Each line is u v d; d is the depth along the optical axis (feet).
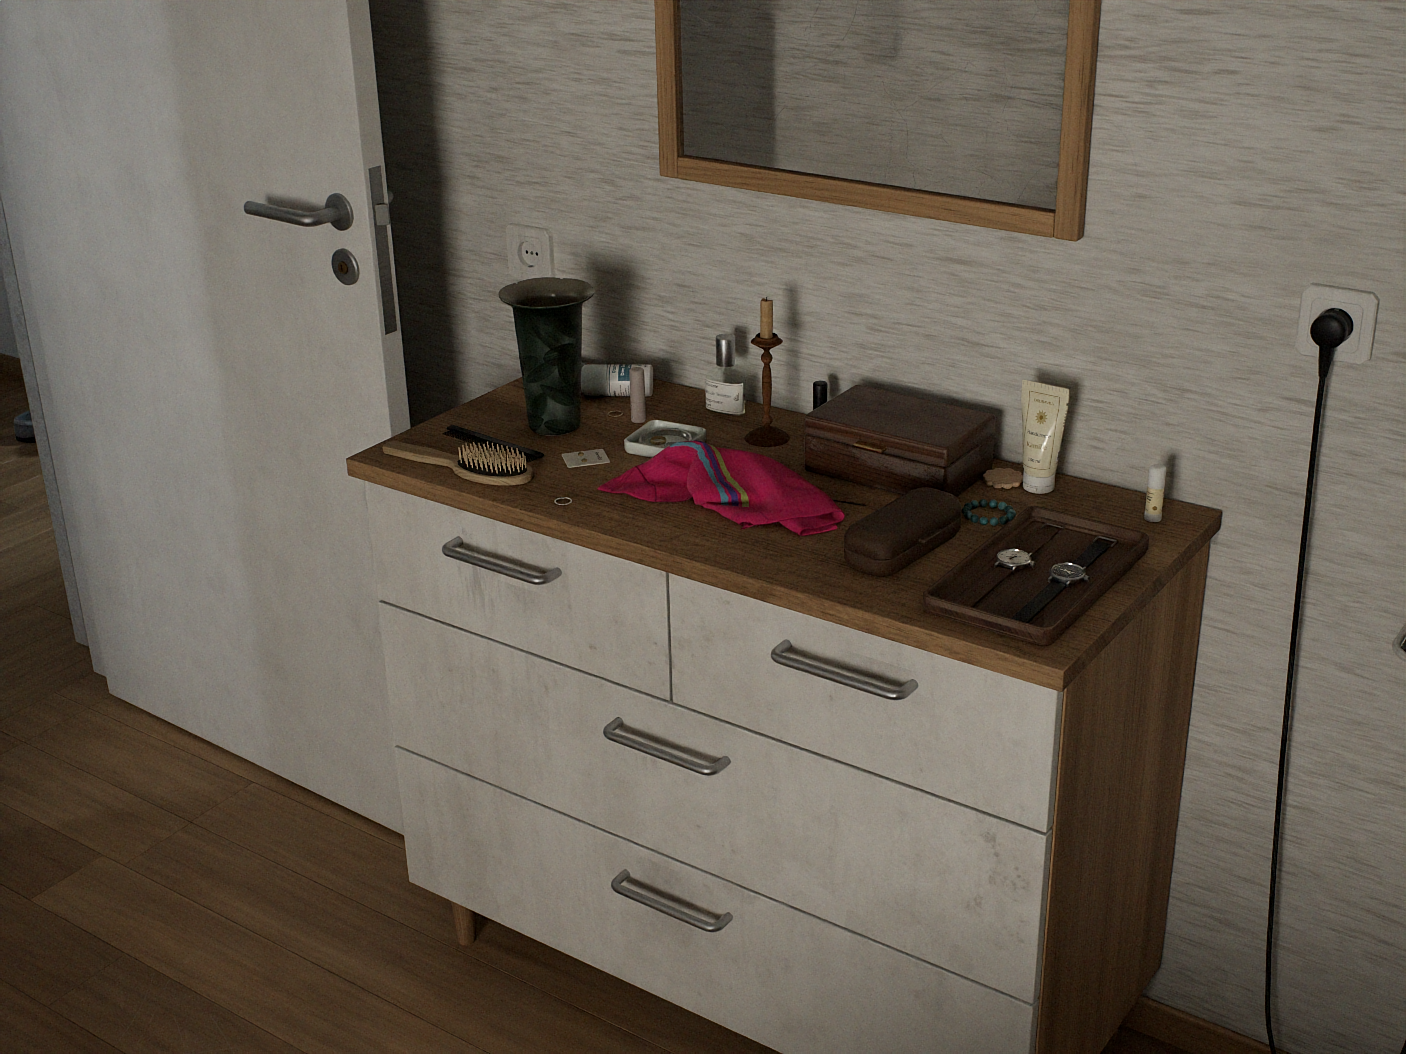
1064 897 6.386
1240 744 7.143
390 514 7.476
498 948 8.571
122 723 10.523
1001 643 5.890
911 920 6.589
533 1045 7.952
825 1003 7.028
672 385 8.130
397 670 7.845
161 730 10.443
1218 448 6.723
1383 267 6.117
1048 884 6.226
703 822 7.052
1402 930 7.027
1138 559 6.405
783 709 6.571
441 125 8.430
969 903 6.390
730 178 7.483
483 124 8.273
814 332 7.613
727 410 7.737
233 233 8.418
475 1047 7.948
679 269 7.915
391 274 7.990
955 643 5.928
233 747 10.126
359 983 8.358
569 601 7.031
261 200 8.202
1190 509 6.810
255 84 7.933
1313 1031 7.449
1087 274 6.772
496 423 7.750
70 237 9.269
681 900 7.304
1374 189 6.038
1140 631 6.398
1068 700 5.919
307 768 9.726
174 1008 8.223
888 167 7.059
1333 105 6.014
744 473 7.020
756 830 6.893
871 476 7.023
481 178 8.406
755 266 7.666
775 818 6.807
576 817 7.500
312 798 9.768
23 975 8.458
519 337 7.432
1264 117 6.164
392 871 9.148
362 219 7.822
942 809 6.300
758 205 7.539
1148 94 6.374
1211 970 7.638
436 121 8.439
